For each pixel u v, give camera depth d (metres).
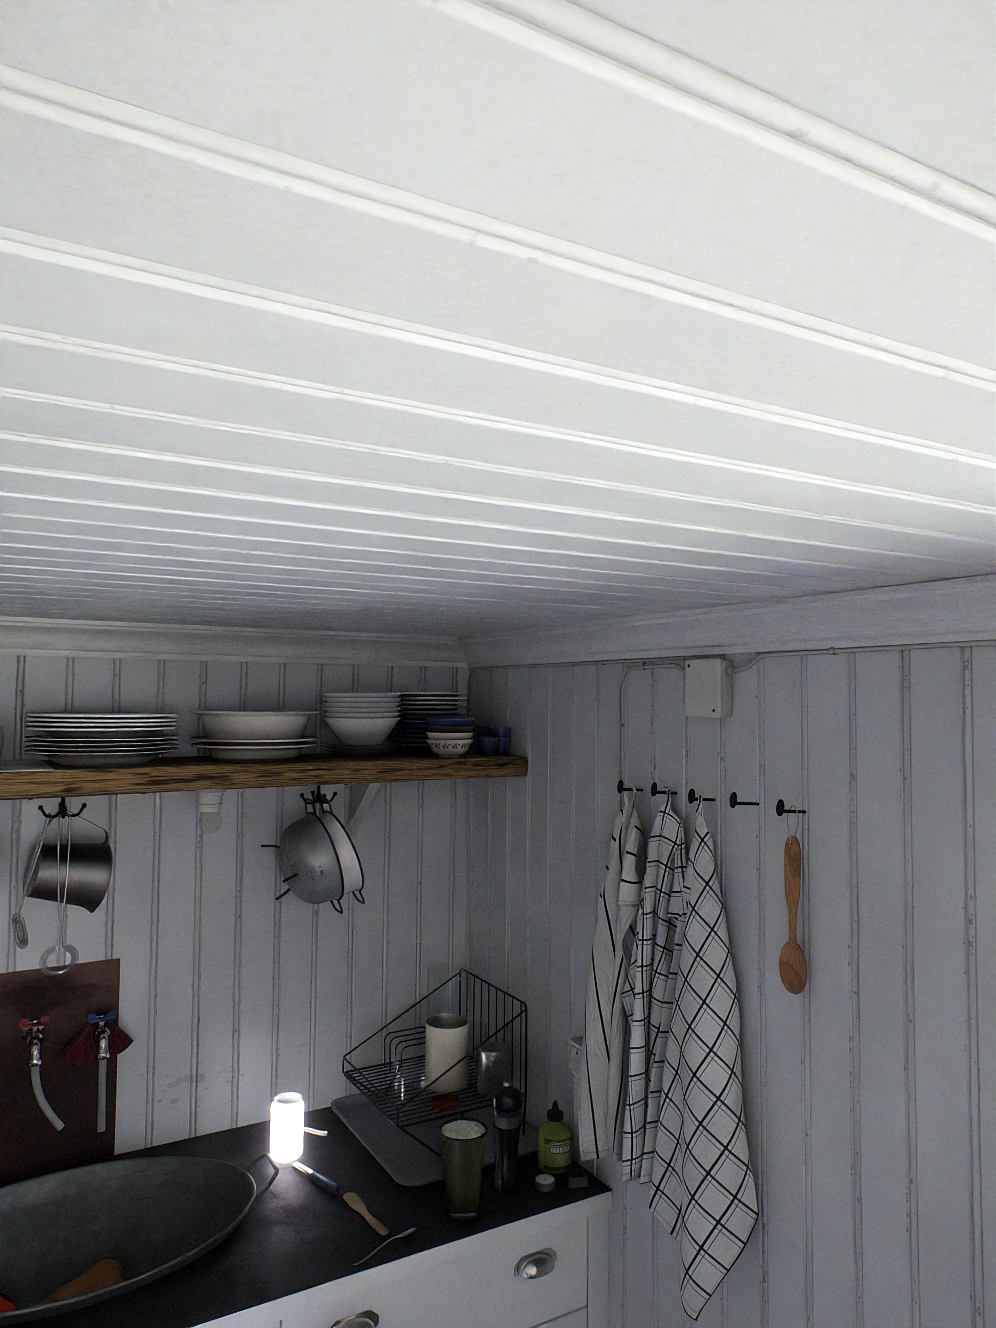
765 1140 1.463
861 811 1.321
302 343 0.399
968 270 0.329
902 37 0.214
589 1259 1.776
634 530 0.834
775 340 0.393
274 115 0.245
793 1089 1.414
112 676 1.942
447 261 0.325
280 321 0.377
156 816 1.976
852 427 0.520
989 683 1.162
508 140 0.255
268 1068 2.077
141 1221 1.817
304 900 1.964
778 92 0.233
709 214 0.292
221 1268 1.538
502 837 2.193
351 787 2.180
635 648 1.750
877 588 1.226
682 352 0.407
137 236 0.310
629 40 0.218
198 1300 1.458
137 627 1.907
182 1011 1.989
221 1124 2.023
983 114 0.242
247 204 0.289
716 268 0.328
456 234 0.307
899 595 1.205
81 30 0.215
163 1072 1.966
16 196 0.286
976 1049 1.168
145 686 1.973
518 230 0.306
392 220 0.297
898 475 0.623
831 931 1.361
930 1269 1.212
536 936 2.052
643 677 1.754
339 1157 1.907
